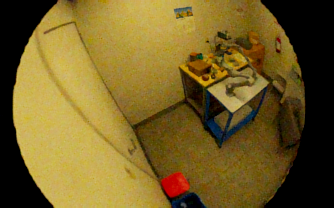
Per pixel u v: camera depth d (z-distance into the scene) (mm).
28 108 161
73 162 271
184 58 1944
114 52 1445
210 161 1732
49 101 276
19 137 89
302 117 847
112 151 643
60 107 335
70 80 504
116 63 1548
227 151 1754
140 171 978
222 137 1608
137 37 1448
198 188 1504
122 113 1867
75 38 806
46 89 274
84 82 720
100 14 1057
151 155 2019
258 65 2226
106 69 1535
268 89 2277
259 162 1429
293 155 1005
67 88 411
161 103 2341
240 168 1503
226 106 1259
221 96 1361
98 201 255
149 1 1177
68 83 470
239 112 1791
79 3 810
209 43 1943
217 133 1779
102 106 927
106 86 1518
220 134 1755
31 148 128
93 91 854
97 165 399
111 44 1364
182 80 2216
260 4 1095
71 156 278
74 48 716
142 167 1072
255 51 1864
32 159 113
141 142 2218
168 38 1623
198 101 2325
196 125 2205
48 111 256
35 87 211
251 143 1695
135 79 1820
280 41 1342
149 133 2308
